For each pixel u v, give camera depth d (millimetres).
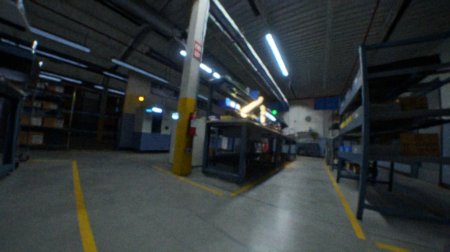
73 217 689
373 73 979
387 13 2876
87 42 4724
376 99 1453
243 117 1875
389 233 737
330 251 630
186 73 1982
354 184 1988
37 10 3237
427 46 3461
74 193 970
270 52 5408
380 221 893
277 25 4040
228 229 804
